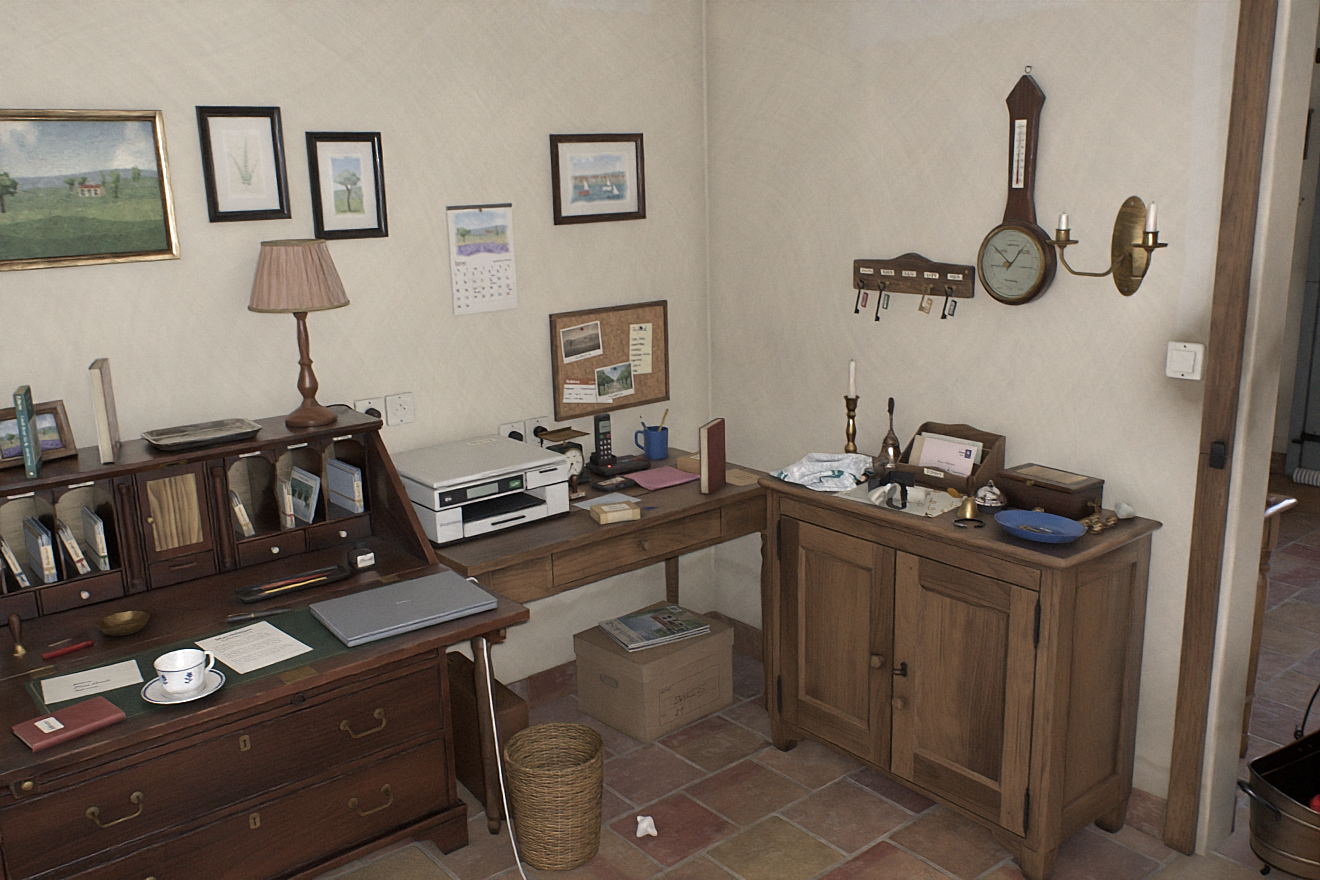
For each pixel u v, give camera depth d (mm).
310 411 2787
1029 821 2633
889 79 3068
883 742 2953
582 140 3353
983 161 2887
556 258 3378
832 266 3340
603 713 3472
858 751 3032
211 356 2788
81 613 2451
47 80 2468
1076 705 2612
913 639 2811
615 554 3013
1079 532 2538
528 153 3257
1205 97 2439
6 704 2036
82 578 2478
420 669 2718
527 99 3225
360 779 2665
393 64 2957
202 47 2656
